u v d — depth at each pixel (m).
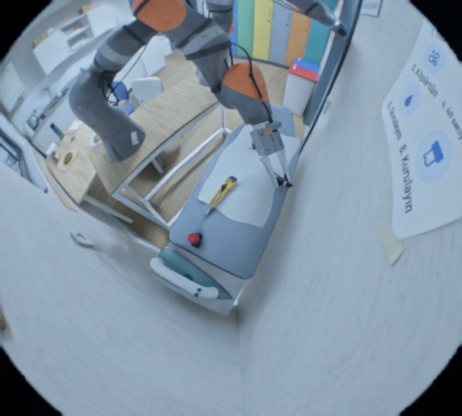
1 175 0.154
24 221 0.197
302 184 0.632
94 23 0.786
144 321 0.277
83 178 0.848
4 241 0.087
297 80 1.483
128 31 0.239
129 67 1.942
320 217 0.305
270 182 0.637
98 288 0.277
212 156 1.731
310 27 1.411
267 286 0.457
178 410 0.082
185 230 0.582
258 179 0.642
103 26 0.980
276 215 0.593
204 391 0.140
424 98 0.056
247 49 2.326
